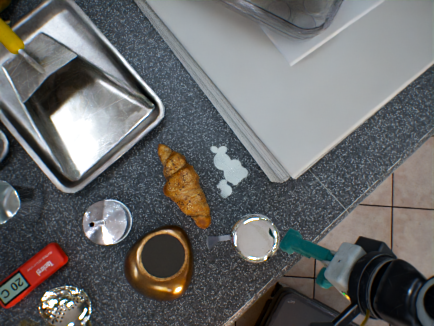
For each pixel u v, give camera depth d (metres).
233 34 0.694
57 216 0.676
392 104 0.698
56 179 0.658
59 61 0.625
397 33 0.695
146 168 0.685
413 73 0.687
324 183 0.683
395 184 1.561
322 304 1.415
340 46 0.692
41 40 0.629
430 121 0.695
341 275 0.401
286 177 0.672
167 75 0.703
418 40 0.694
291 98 0.681
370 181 0.683
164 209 0.677
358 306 0.390
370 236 1.539
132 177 0.683
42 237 0.672
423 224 1.544
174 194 0.638
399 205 1.552
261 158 0.680
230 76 0.685
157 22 0.702
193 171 0.651
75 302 0.656
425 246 1.535
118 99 0.693
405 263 0.367
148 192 0.680
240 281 0.664
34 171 0.684
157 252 0.633
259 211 0.677
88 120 0.689
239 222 0.592
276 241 0.584
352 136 0.692
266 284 0.665
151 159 0.687
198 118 0.695
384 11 0.699
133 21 0.714
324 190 0.682
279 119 0.677
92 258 0.668
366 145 0.690
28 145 0.664
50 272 0.644
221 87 0.683
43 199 0.679
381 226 1.543
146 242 0.637
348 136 0.692
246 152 0.688
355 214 1.548
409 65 0.688
